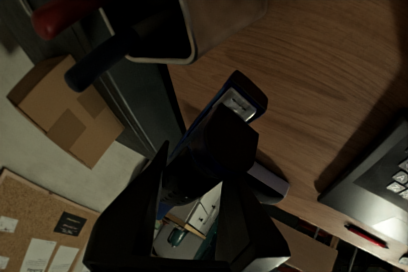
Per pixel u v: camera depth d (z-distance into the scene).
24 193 0.459
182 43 0.090
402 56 0.086
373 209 0.245
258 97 0.127
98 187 0.913
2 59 0.196
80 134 0.235
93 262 0.052
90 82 0.067
